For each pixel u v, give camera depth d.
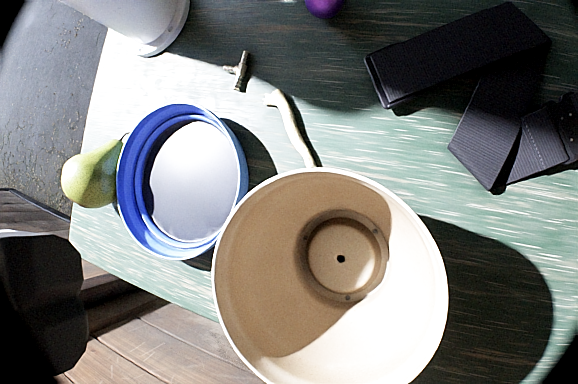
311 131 0.300
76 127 1.226
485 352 0.233
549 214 0.227
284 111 0.297
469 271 0.245
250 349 0.201
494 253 0.239
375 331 0.227
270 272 0.261
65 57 1.308
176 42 0.366
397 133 0.273
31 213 1.052
